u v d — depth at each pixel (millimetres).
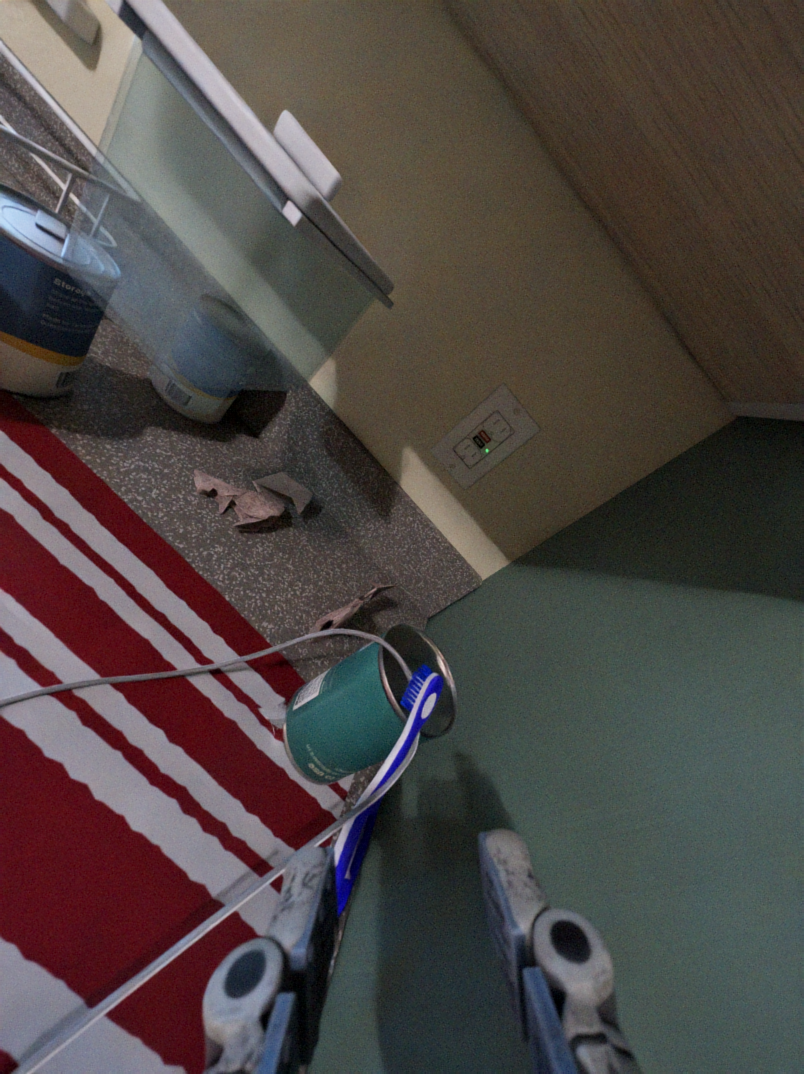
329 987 191
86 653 196
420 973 166
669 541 275
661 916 126
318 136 343
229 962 72
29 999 125
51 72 377
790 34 131
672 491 325
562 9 202
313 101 334
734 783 140
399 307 381
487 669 312
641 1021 112
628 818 155
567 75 230
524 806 193
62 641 191
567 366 364
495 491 429
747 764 142
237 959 72
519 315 358
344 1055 161
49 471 240
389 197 348
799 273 191
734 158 178
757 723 150
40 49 372
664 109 191
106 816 166
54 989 130
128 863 161
